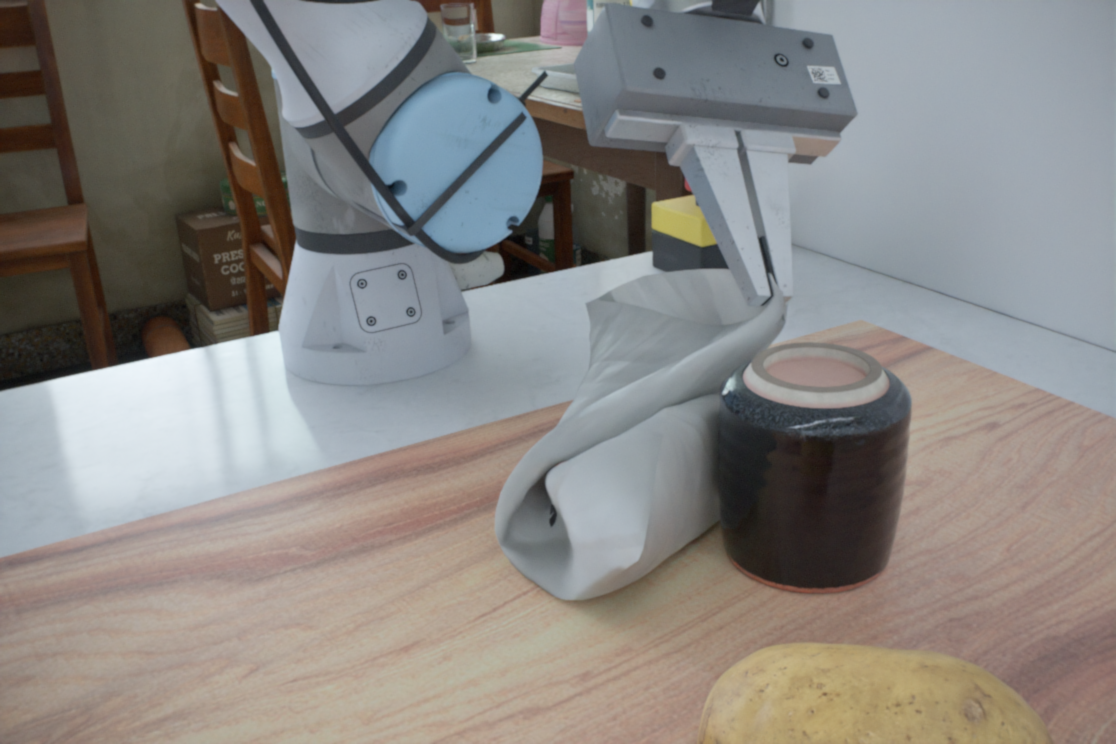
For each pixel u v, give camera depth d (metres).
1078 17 0.645
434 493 0.541
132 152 2.659
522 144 0.545
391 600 0.456
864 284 0.819
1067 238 0.688
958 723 0.272
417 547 0.494
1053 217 0.693
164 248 2.774
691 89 0.497
